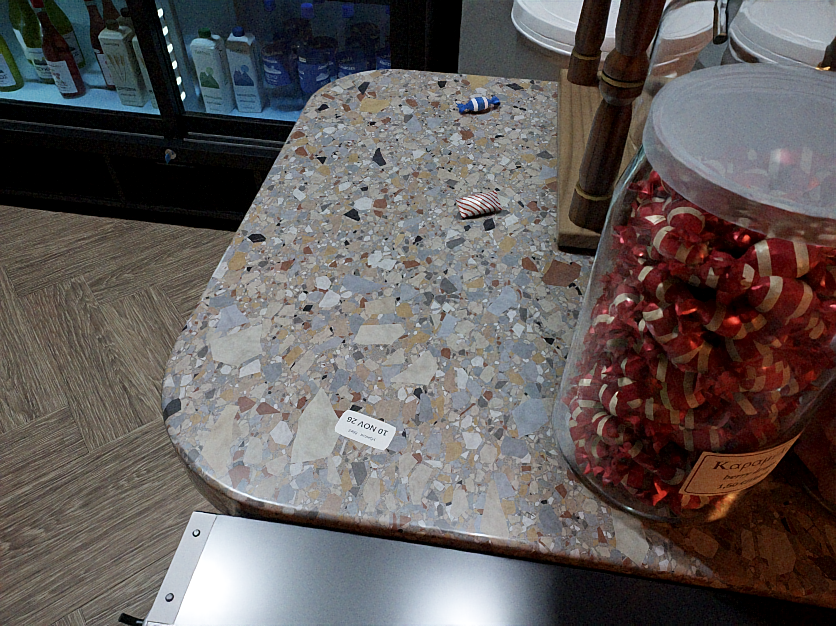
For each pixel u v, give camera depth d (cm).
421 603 39.3
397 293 56.7
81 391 166.0
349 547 41.6
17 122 192.0
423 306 55.6
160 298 189.5
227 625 38.4
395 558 41.2
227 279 57.6
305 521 42.9
